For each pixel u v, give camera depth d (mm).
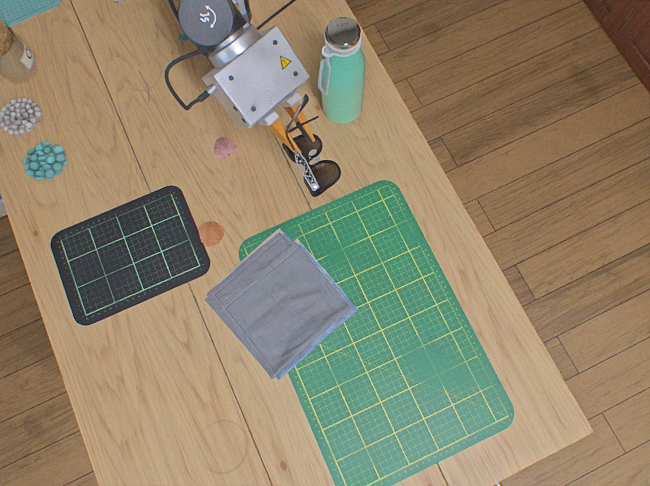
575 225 1726
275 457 848
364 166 973
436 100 1849
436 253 929
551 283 1679
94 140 995
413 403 863
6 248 1738
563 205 1744
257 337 884
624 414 1575
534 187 1762
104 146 991
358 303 906
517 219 1734
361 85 897
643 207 1738
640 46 1790
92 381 882
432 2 1952
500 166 1783
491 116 1830
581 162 1781
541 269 1691
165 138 994
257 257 923
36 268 933
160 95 1017
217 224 939
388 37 1917
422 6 1948
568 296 1667
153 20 1060
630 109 1828
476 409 859
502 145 1802
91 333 903
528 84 1859
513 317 898
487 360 878
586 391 1593
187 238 940
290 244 925
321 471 841
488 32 1915
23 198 967
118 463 849
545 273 1687
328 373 877
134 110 1009
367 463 841
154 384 880
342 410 862
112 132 998
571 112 1829
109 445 856
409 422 856
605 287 1673
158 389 877
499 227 1728
